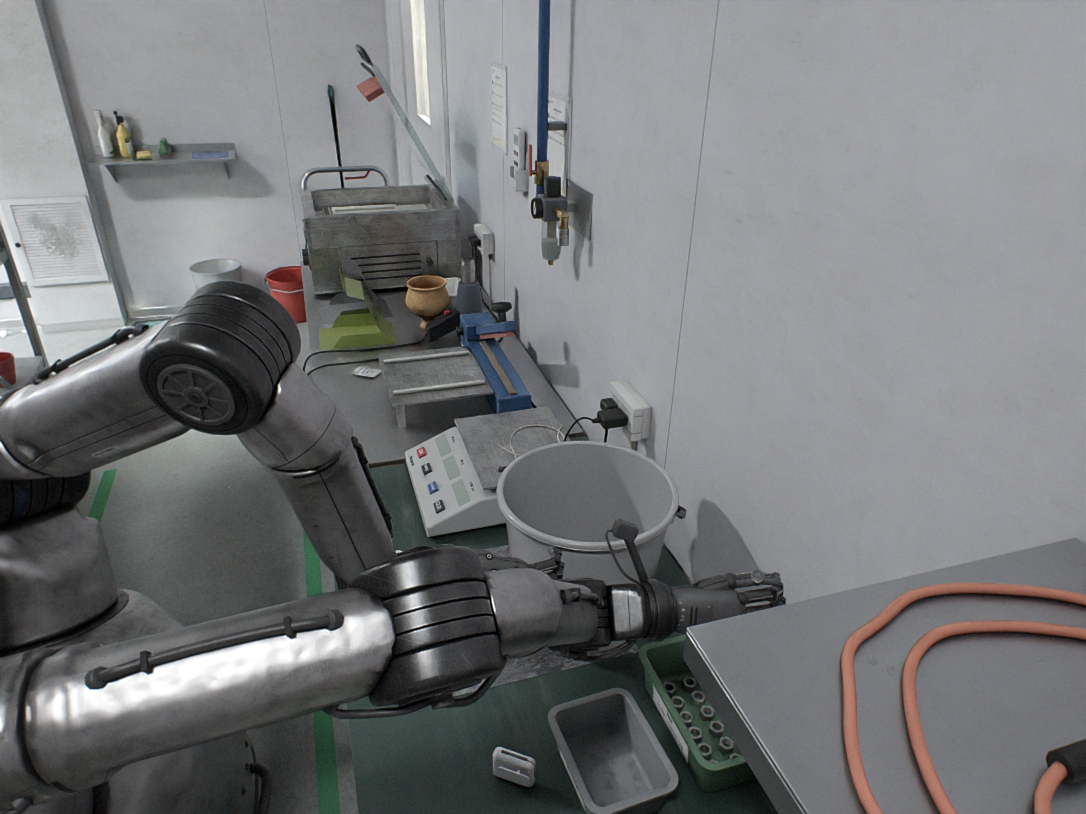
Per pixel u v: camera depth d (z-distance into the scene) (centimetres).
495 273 246.5
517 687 112.2
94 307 418.1
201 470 302.3
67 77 376.8
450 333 228.1
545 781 98.9
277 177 427.2
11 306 416.7
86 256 404.3
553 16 164.3
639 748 100.8
